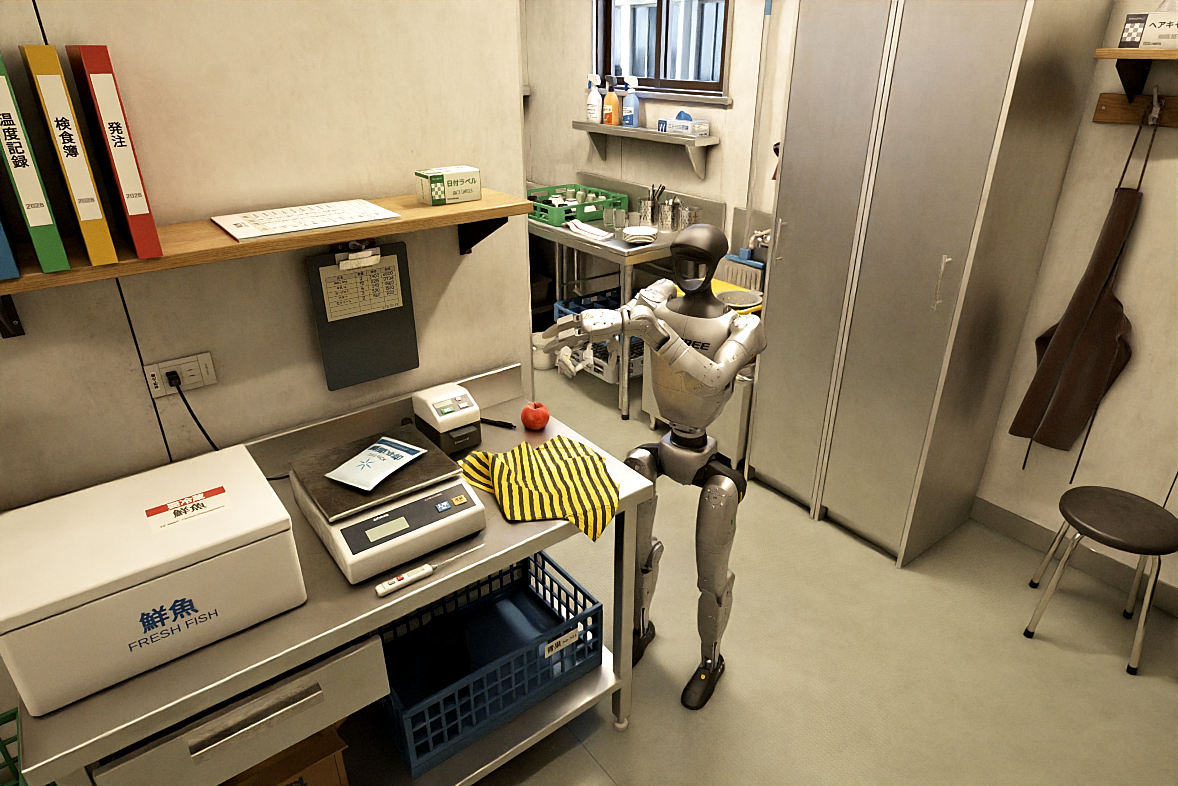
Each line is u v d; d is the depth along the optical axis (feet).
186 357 4.717
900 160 6.999
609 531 8.926
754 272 10.749
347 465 4.653
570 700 5.840
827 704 6.586
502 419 6.098
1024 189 6.859
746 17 9.886
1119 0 6.623
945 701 6.617
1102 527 6.642
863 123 7.202
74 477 4.571
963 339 7.179
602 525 4.897
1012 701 6.617
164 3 4.030
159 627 3.595
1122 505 6.921
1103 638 7.320
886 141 7.061
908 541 8.153
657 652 7.149
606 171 13.158
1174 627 7.459
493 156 5.615
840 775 5.946
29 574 3.399
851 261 7.728
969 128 6.415
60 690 3.402
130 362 4.543
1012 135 6.330
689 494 9.662
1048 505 8.363
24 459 4.368
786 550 8.592
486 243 5.845
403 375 5.790
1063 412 7.652
